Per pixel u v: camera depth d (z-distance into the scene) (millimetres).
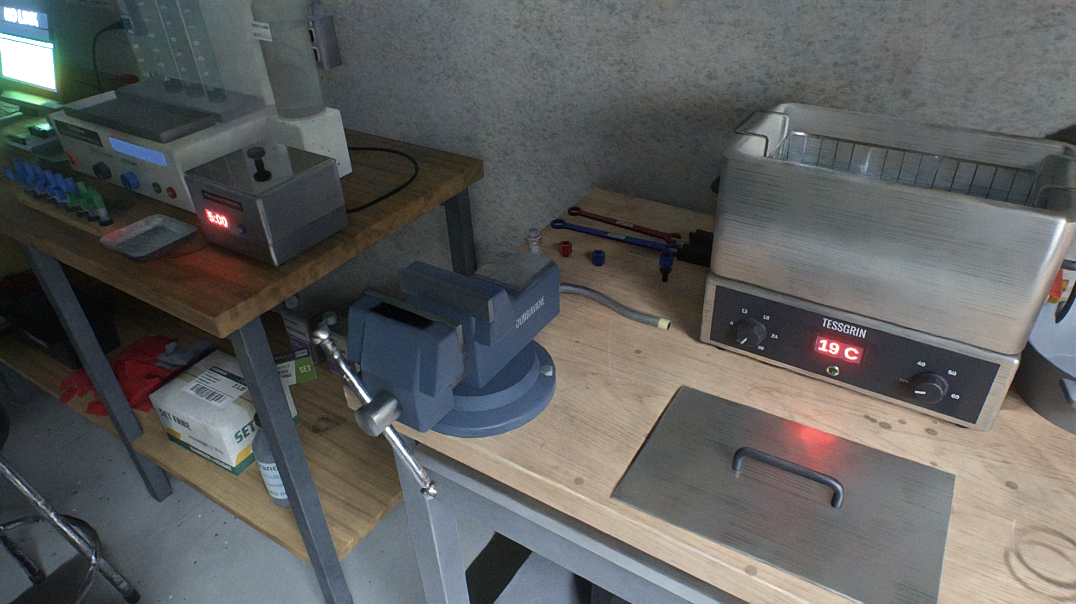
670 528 682
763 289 816
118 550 1763
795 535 665
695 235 1113
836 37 983
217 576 1691
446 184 1375
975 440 762
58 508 1882
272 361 1163
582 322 968
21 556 1625
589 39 1190
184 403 1650
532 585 1417
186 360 2006
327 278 2011
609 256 1112
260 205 1046
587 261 1102
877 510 685
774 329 829
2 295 2311
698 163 1194
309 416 1815
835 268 751
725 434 776
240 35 1309
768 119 843
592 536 754
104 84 2006
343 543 1487
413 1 1353
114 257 1168
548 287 868
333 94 1609
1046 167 760
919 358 748
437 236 1658
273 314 2208
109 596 1656
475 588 1639
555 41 1228
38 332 1964
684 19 1086
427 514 995
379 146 1535
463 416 794
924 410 777
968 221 656
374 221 1241
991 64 900
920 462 740
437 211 1614
